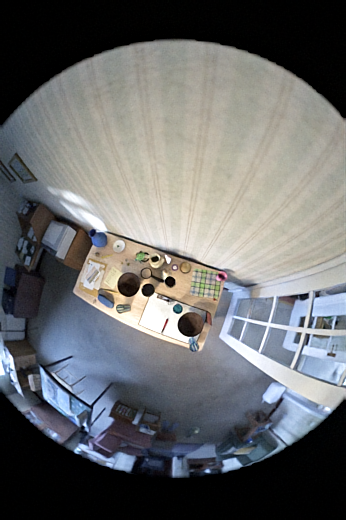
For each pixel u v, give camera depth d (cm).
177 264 100.9
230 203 38.1
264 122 12.1
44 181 52.4
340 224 18.2
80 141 25.7
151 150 28.5
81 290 94.3
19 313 102.1
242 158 22.7
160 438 67.2
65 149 28.4
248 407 103.3
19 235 115.2
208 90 9.9
